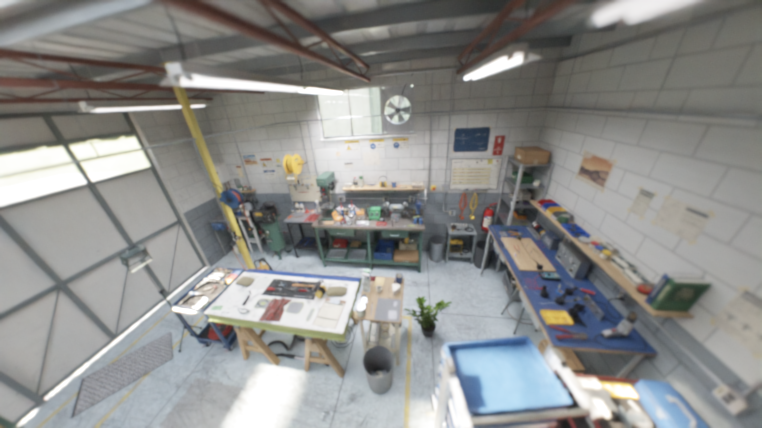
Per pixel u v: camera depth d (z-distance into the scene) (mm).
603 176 1938
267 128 3589
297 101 3309
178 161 3515
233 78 1208
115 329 2804
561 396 1171
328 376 2307
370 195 3836
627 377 1646
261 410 2056
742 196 1059
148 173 3185
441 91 2927
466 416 1044
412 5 1378
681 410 1174
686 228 1301
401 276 2418
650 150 1526
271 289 2356
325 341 2347
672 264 1375
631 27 1649
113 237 2793
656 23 1464
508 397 1214
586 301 1826
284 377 2321
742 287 1049
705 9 1194
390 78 2959
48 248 2245
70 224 2406
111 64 1575
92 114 2565
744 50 1045
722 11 1123
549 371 1258
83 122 2491
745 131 1048
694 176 1264
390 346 2317
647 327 1519
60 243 2331
